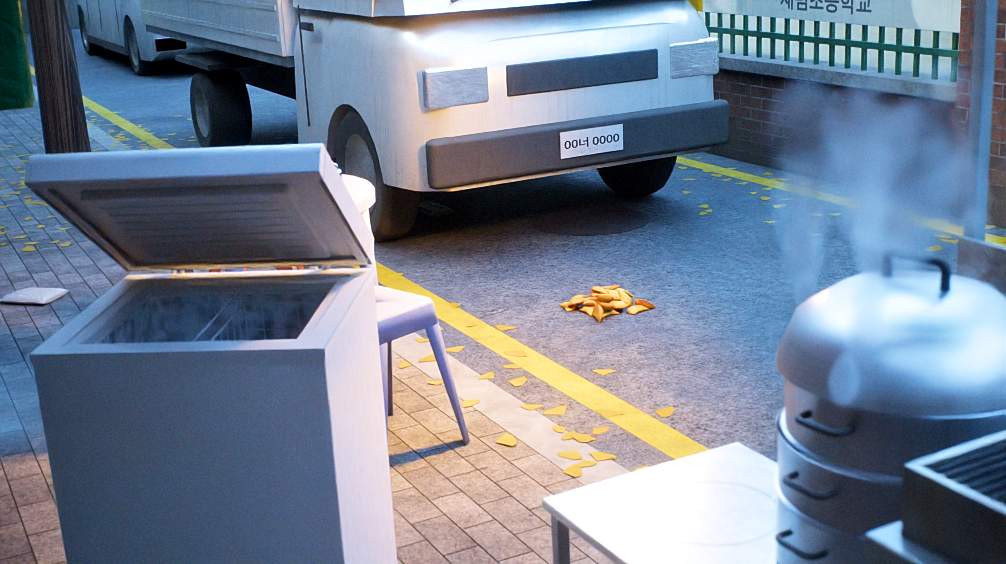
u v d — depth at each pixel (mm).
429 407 4060
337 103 6087
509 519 3287
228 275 2809
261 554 2439
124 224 2530
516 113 5545
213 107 8411
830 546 1635
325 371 2319
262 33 6868
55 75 7935
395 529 3264
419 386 4244
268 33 6792
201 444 2380
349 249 2743
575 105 5678
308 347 2311
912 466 1350
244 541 2433
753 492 2223
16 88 2441
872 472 1568
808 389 1605
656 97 5875
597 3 5783
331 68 6115
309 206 2497
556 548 2252
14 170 8525
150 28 9403
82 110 8118
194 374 2339
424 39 5397
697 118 5964
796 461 1665
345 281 2735
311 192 2426
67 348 2372
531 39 5495
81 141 8104
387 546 2892
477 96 5430
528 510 3331
